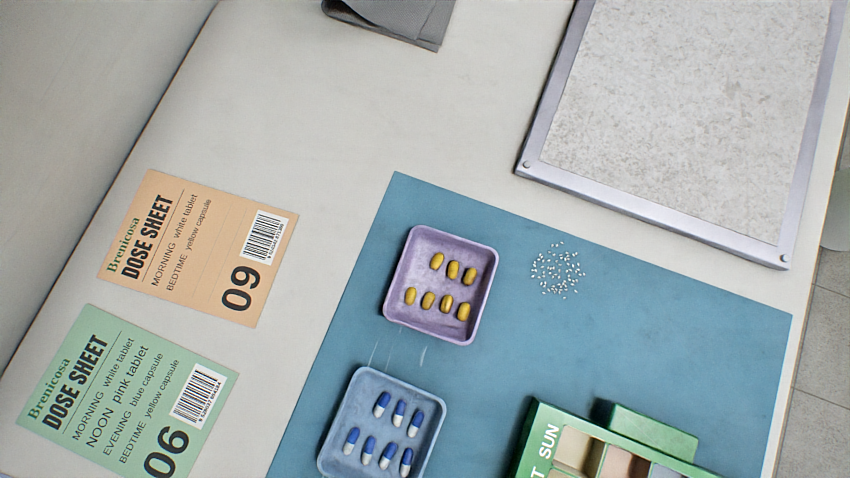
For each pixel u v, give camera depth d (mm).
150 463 320
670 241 359
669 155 362
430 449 304
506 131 378
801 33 387
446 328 336
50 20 277
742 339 341
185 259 352
